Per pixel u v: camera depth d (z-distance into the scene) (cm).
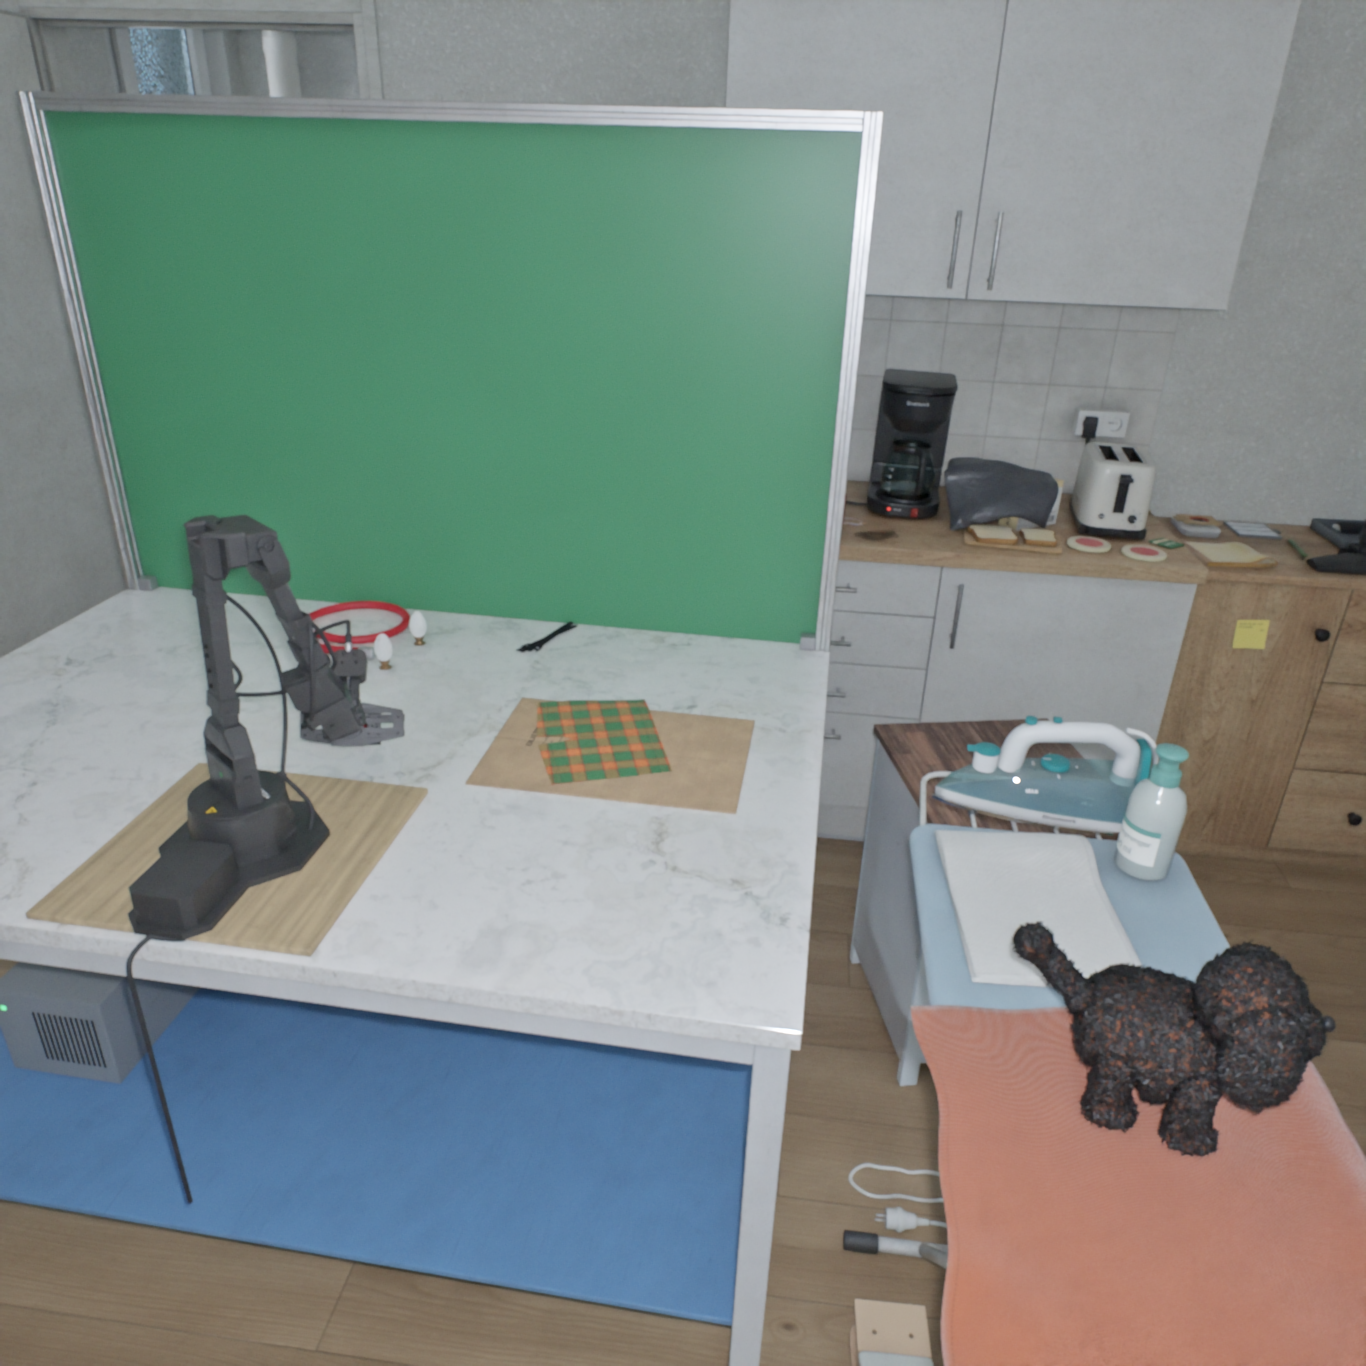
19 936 127.2
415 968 121.7
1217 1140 93.3
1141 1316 80.5
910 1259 180.4
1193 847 292.1
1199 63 221.4
